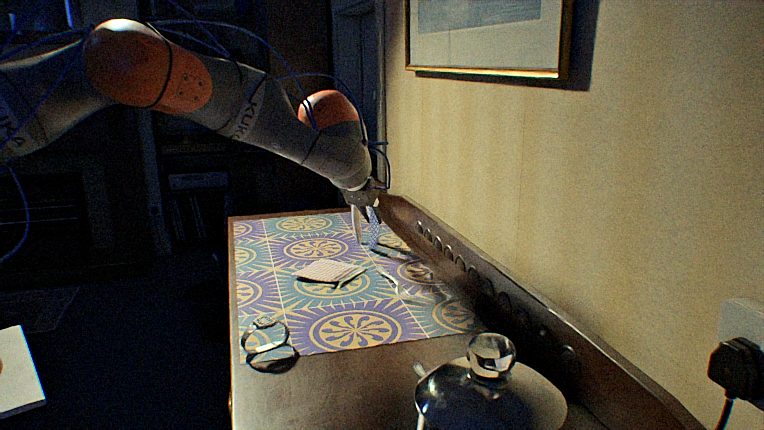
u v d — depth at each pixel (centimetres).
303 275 120.5
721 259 58.4
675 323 65.5
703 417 62.6
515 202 100.7
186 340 287.1
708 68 57.9
